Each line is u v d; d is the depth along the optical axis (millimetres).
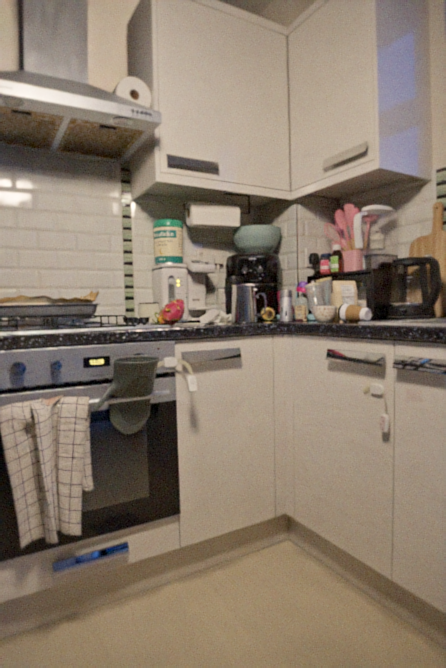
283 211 2058
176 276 1852
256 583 1470
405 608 1251
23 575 1189
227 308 1847
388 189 1845
